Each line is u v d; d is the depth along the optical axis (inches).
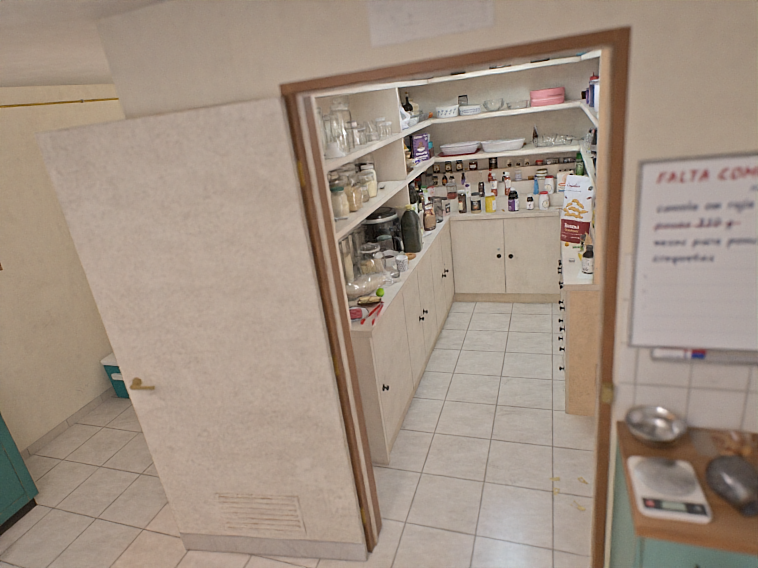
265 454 84.37
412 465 111.71
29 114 135.03
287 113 63.94
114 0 59.59
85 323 151.10
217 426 83.94
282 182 65.30
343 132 135.16
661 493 52.16
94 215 72.51
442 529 94.57
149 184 68.97
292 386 77.81
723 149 49.99
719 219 52.04
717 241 52.89
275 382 78.12
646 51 49.01
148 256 73.51
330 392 76.90
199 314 75.82
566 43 50.79
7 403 129.52
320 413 78.84
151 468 123.26
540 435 115.18
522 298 182.26
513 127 177.38
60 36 75.80
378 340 106.29
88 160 69.28
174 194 68.85
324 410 78.46
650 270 56.26
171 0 63.54
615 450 66.74
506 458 109.76
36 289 136.78
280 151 63.76
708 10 46.25
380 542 93.74
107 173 69.51
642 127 51.59
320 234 71.07
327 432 80.05
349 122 124.67
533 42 51.73
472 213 177.89
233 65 64.14
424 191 180.24
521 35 52.05
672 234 54.08
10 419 130.24
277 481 86.28
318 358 74.90
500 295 184.69
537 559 86.12
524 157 180.02
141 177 68.78
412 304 132.34
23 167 133.47
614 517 67.99
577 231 131.03
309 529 89.38
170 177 67.98
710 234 52.85
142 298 76.63
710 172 50.70
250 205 67.39
